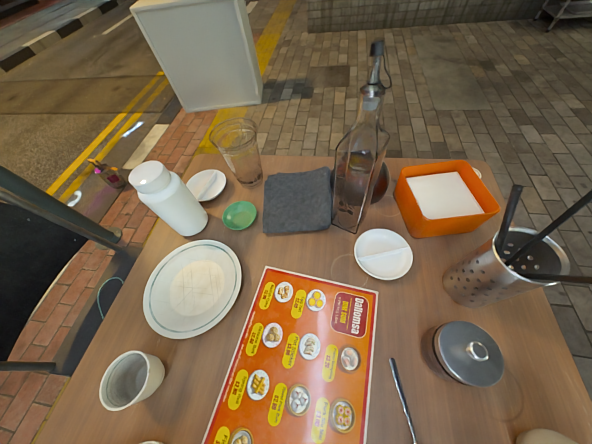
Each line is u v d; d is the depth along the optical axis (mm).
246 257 436
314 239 443
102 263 1345
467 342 272
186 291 407
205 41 1715
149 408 322
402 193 429
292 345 346
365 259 399
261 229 468
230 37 1700
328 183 483
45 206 1090
